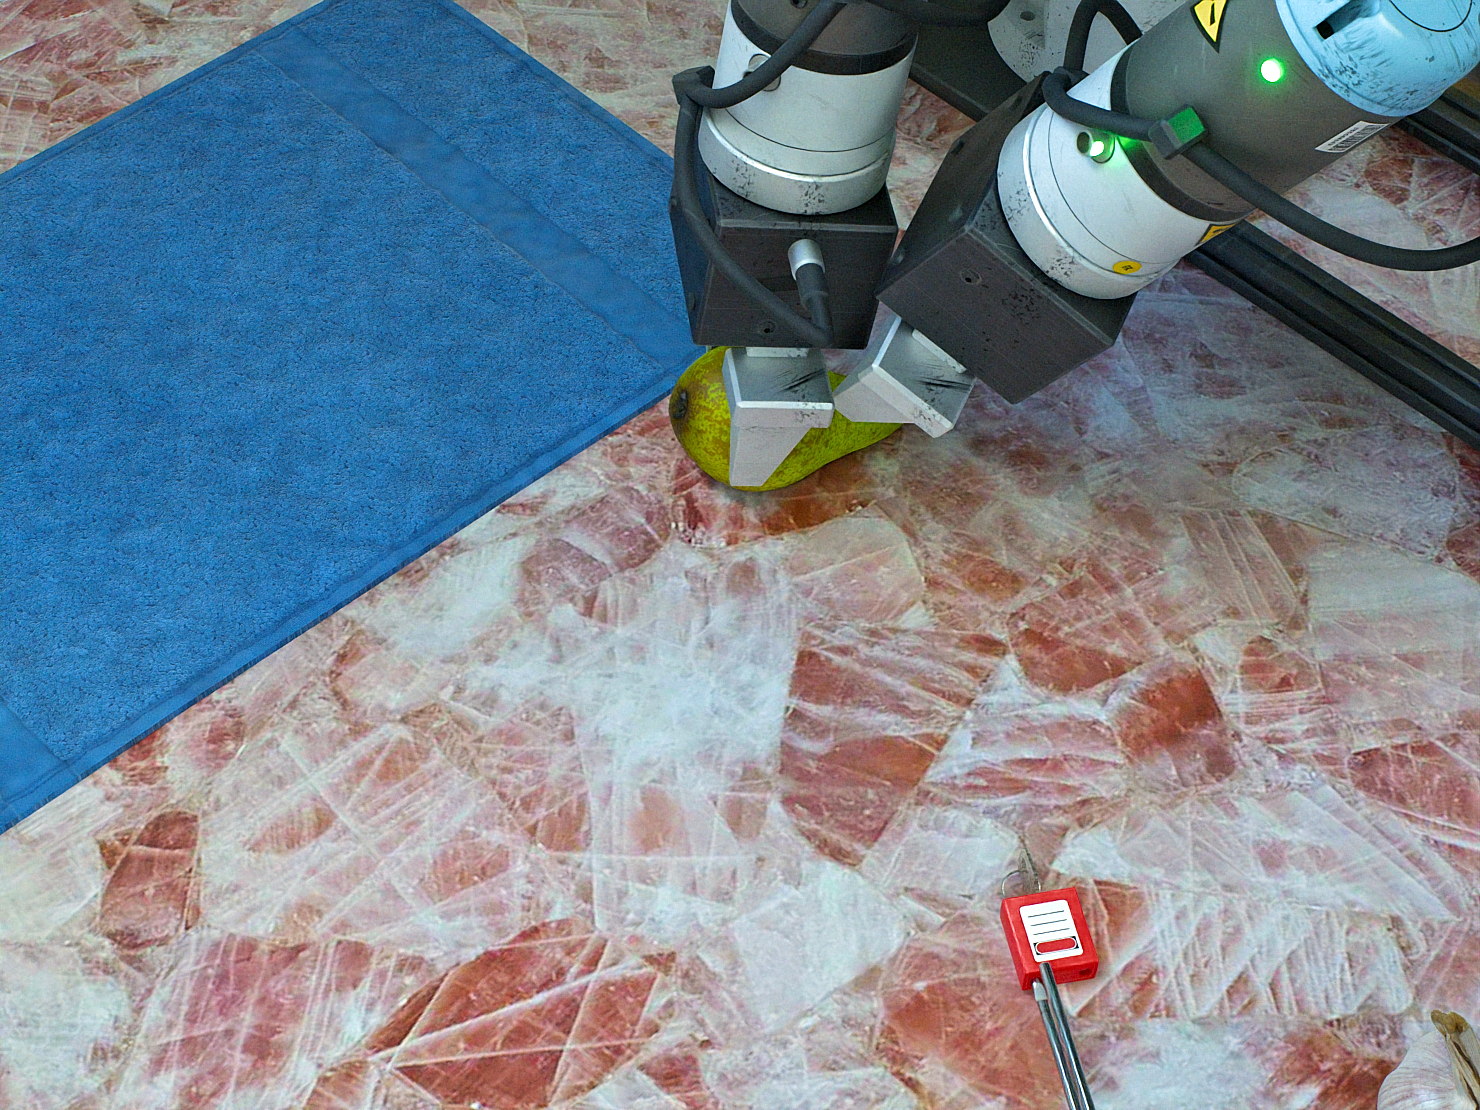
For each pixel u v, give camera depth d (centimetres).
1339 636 93.1
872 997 83.3
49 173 108.8
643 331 102.7
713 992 83.4
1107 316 80.4
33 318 103.1
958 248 79.6
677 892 85.9
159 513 96.4
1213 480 98.0
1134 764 89.4
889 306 83.3
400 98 112.0
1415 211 107.9
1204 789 88.7
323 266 105.1
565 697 91.2
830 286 86.6
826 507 97.1
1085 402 100.7
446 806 88.2
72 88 113.0
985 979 83.8
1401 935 84.9
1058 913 83.9
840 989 83.5
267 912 85.4
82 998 83.2
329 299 103.9
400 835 87.4
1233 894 85.9
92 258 105.4
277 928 85.0
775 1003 83.2
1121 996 83.3
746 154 83.8
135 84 113.2
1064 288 79.9
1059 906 84.0
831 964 84.1
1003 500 97.3
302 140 110.2
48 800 88.1
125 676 91.3
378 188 108.2
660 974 83.9
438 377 101.0
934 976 83.8
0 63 114.1
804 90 81.2
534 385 100.7
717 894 85.9
